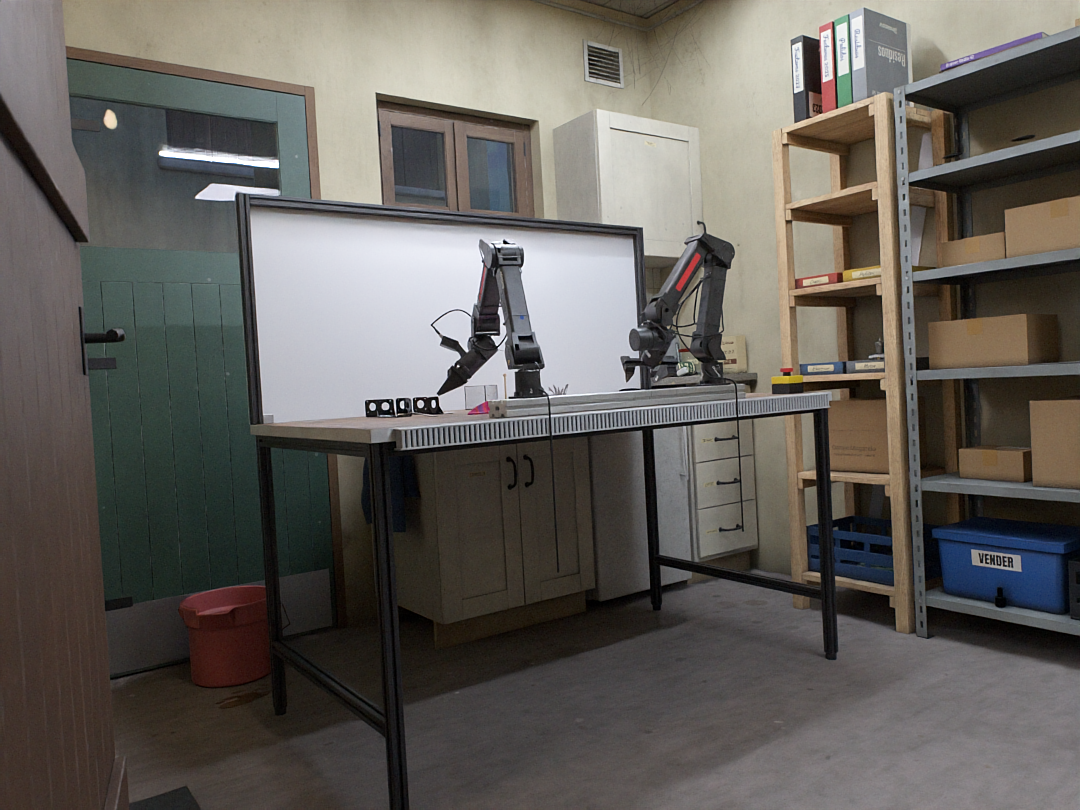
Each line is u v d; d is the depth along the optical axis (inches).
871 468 116.37
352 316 100.16
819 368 120.02
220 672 102.64
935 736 79.14
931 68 117.98
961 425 117.42
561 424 75.45
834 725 82.77
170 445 112.42
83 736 42.04
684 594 135.08
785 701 89.40
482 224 110.87
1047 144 92.01
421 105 137.46
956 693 89.07
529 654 109.43
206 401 115.17
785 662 101.28
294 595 122.10
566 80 152.22
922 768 73.06
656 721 86.03
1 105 28.91
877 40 112.20
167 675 108.86
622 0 155.15
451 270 108.09
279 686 93.37
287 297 95.60
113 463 108.40
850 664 99.41
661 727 84.50
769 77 140.82
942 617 115.66
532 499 119.46
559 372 118.10
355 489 127.80
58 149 41.69
